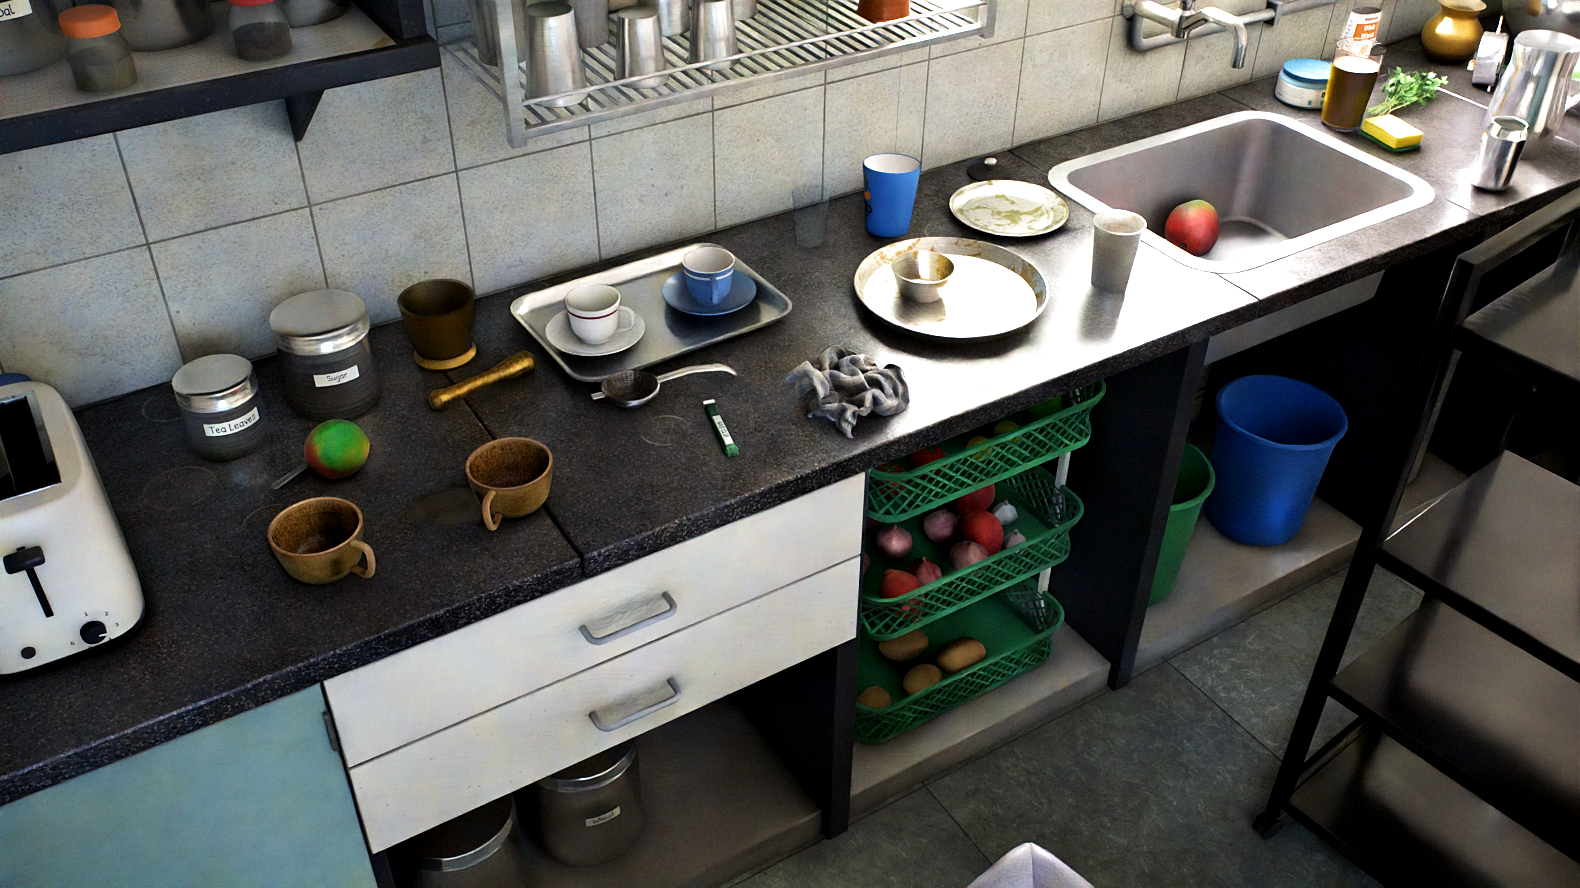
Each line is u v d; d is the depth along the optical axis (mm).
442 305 1861
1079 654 2482
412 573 1517
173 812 1432
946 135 2319
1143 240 2150
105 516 1369
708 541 1659
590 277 1995
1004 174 2317
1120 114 2527
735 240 2134
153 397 1775
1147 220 2514
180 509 1598
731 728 2330
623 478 1656
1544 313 1662
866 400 1738
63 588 1348
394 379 1816
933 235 2156
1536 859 2091
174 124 1635
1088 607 2474
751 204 2171
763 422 1752
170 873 1473
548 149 1924
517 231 1966
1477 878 2062
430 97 1790
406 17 1483
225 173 1698
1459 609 1785
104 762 1337
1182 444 2169
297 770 1494
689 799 2210
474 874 1908
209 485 1634
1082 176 2366
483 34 1672
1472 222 2232
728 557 1694
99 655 1411
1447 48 2732
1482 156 2285
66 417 1420
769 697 2246
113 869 1428
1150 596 2560
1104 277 2009
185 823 1448
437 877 1895
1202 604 2591
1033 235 2161
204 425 1634
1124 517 2302
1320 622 2643
